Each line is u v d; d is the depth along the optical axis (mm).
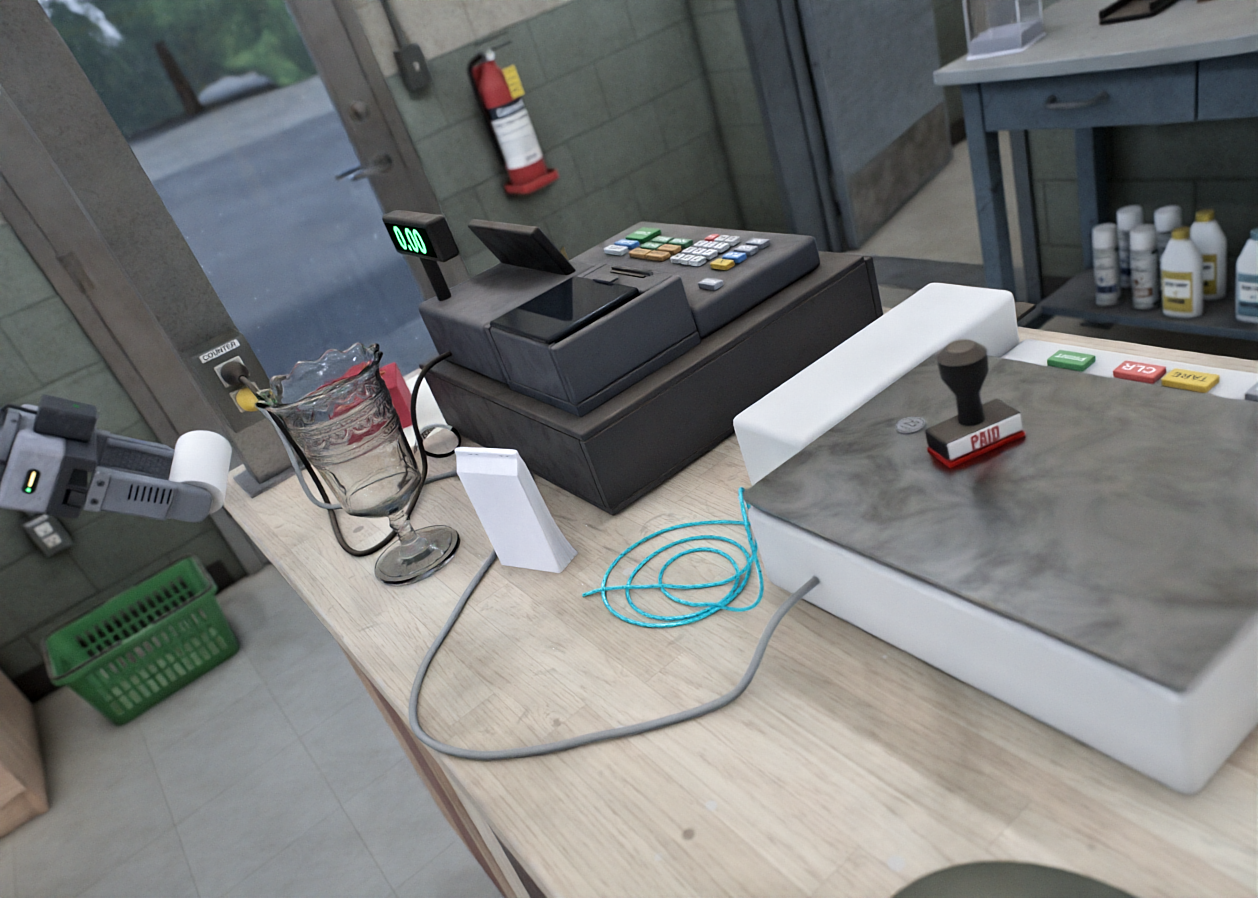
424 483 1196
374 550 1088
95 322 2687
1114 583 561
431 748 794
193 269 1232
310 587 1070
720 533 913
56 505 703
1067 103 2024
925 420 765
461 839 1742
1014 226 3564
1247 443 629
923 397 796
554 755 736
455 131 3151
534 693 802
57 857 2248
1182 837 543
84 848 2242
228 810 2189
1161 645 515
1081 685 559
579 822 674
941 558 623
